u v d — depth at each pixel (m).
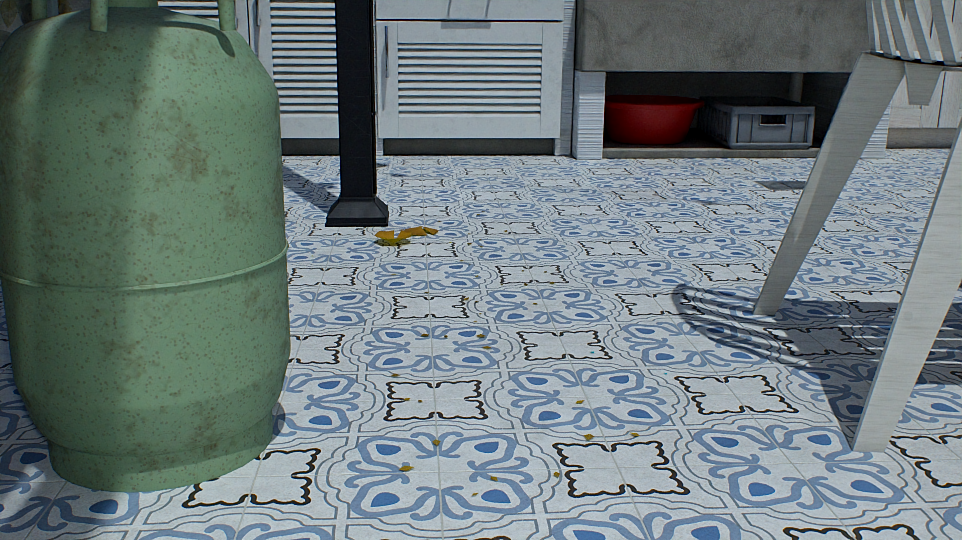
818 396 1.252
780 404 1.225
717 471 1.044
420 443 1.105
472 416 1.181
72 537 0.903
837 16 3.127
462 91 3.220
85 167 0.871
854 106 1.440
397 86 3.194
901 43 1.252
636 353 1.403
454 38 3.165
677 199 2.561
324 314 1.570
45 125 0.864
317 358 1.372
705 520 0.943
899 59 1.320
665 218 2.325
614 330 1.503
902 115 3.492
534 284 1.753
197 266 0.927
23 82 0.873
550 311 1.596
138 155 0.876
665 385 1.284
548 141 3.327
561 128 3.288
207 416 0.975
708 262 1.918
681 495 0.992
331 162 3.128
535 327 1.514
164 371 0.936
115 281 0.901
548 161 3.189
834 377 1.317
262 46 3.129
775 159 3.277
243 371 0.990
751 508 0.967
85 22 0.893
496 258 1.935
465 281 1.768
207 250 0.930
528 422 1.165
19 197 0.897
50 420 0.965
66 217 0.885
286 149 3.272
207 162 0.912
